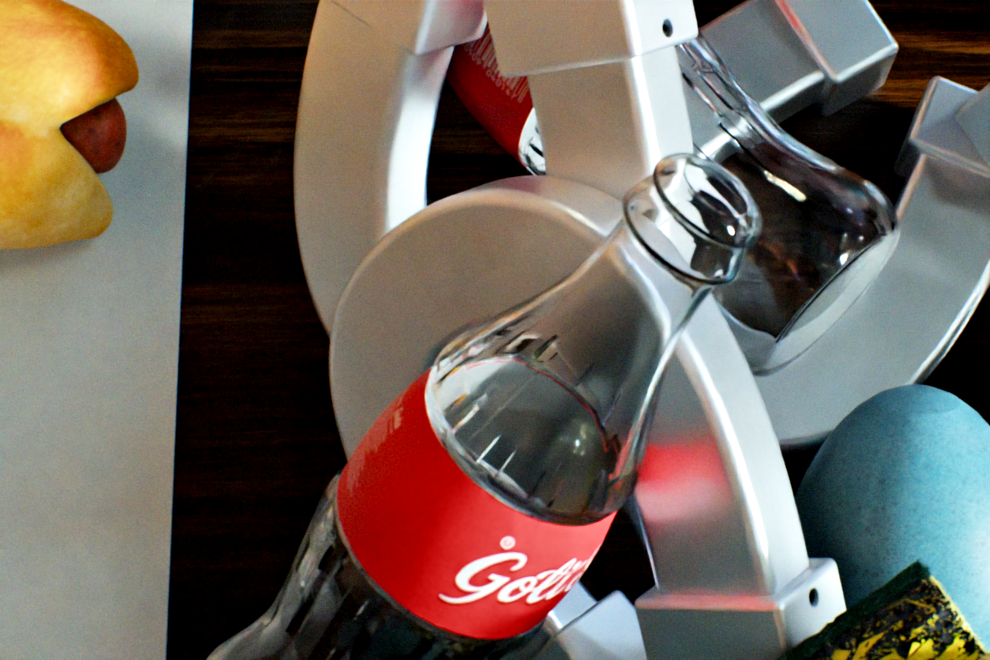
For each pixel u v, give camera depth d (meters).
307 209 0.424
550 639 0.387
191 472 0.433
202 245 0.450
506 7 0.370
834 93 0.456
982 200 0.444
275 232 0.453
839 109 0.471
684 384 0.352
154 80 0.462
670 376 0.354
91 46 0.418
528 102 0.402
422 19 0.383
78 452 0.432
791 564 0.361
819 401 0.428
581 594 0.401
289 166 0.458
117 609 0.421
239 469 0.434
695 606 0.361
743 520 0.353
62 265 0.446
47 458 0.431
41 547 0.425
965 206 0.443
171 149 0.457
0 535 0.425
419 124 0.410
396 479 0.336
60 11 0.419
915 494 0.377
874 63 0.451
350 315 0.399
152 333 0.442
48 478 0.430
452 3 0.388
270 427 0.438
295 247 0.452
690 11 0.371
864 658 0.337
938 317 0.435
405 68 0.396
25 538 0.425
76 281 0.445
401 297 0.389
